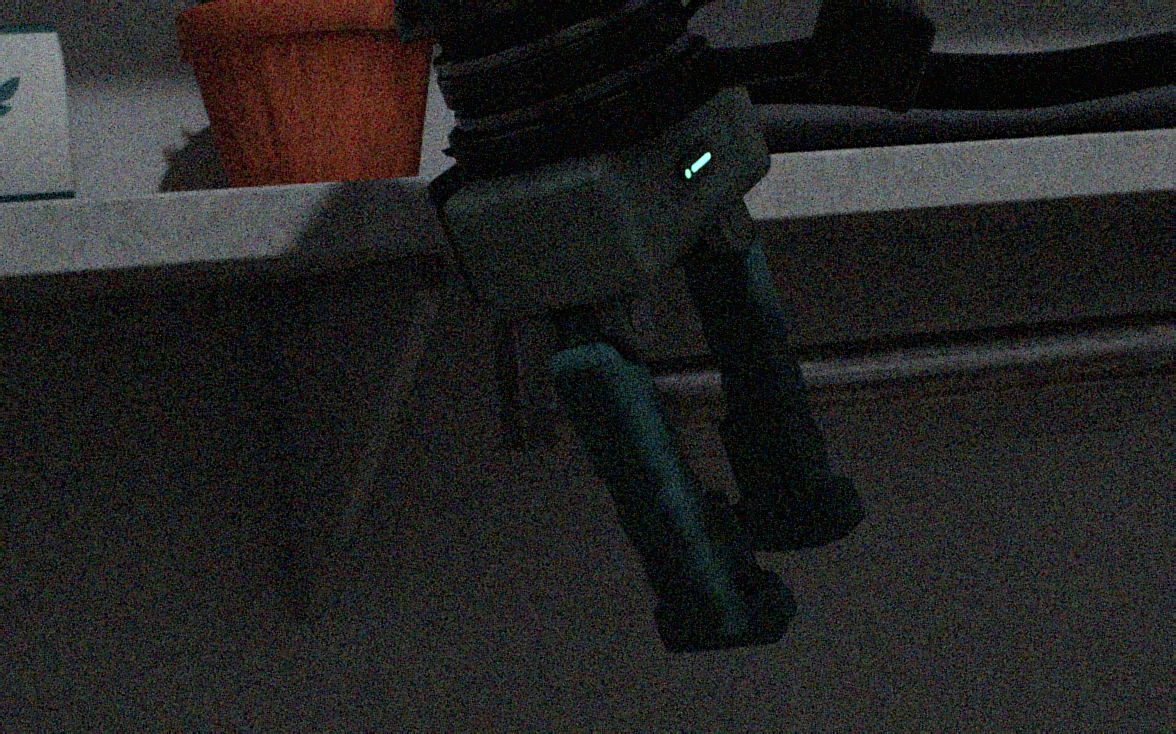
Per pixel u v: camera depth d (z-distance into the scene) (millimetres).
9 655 892
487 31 510
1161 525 1084
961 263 1047
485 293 523
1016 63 738
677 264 579
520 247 513
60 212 607
